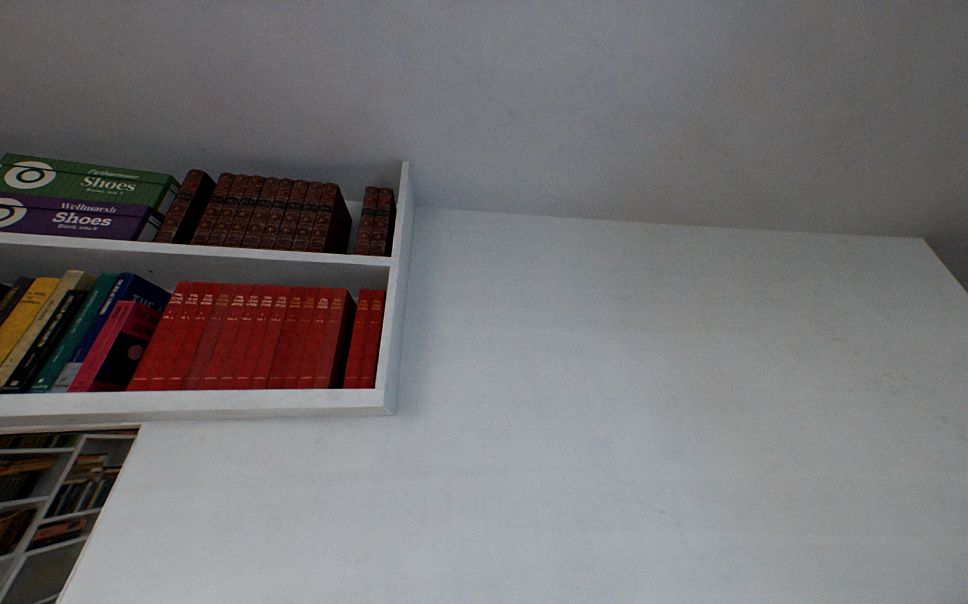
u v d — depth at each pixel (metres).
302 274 0.753
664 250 1.095
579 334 0.913
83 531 2.746
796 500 0.798
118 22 0.604
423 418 0.760
